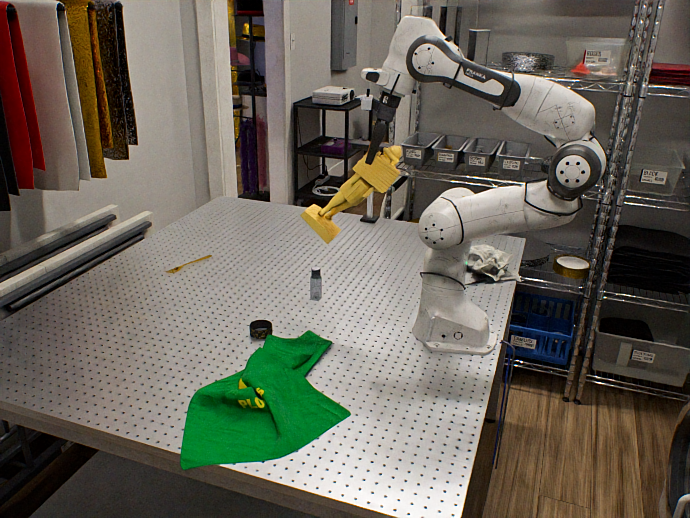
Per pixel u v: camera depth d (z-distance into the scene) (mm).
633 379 2896
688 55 2466
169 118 3246
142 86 3003
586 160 1242
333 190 4938
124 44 2165
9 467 2289
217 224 2351
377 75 1439
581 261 2633
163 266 1996
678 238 2561
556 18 2584
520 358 3044
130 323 1661
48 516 1795
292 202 4883
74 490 1890
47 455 2142
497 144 2638
